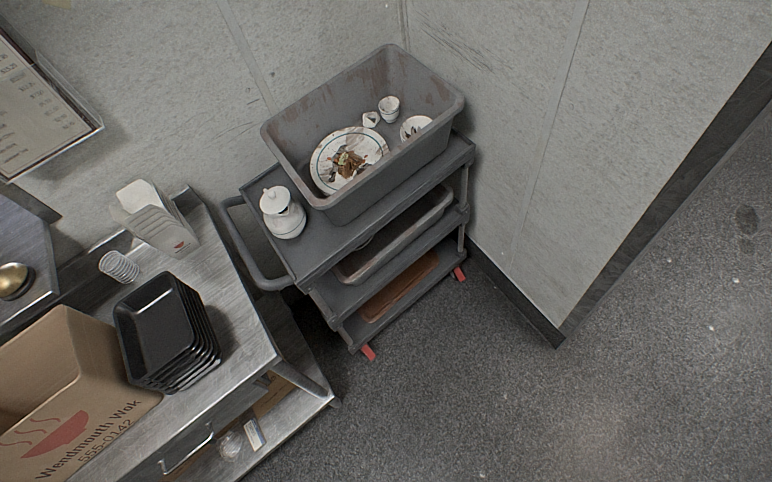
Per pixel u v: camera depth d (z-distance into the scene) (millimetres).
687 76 634
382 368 1723
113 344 869
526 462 1462
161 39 897
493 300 1795
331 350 1802
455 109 1026
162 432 882
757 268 1676
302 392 1490
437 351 1721
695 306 1640
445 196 1403
